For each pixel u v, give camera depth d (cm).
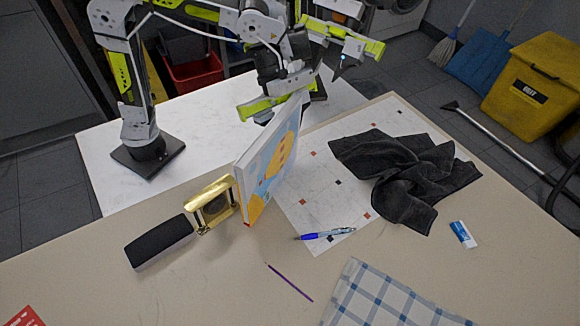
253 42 53.7
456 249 64.3
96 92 176.7
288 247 62.9
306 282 58.7
